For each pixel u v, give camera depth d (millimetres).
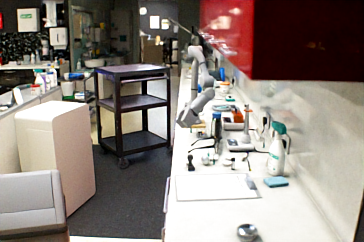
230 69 3778
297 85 1479
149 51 13135
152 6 15044
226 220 1137
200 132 2054
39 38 5954
